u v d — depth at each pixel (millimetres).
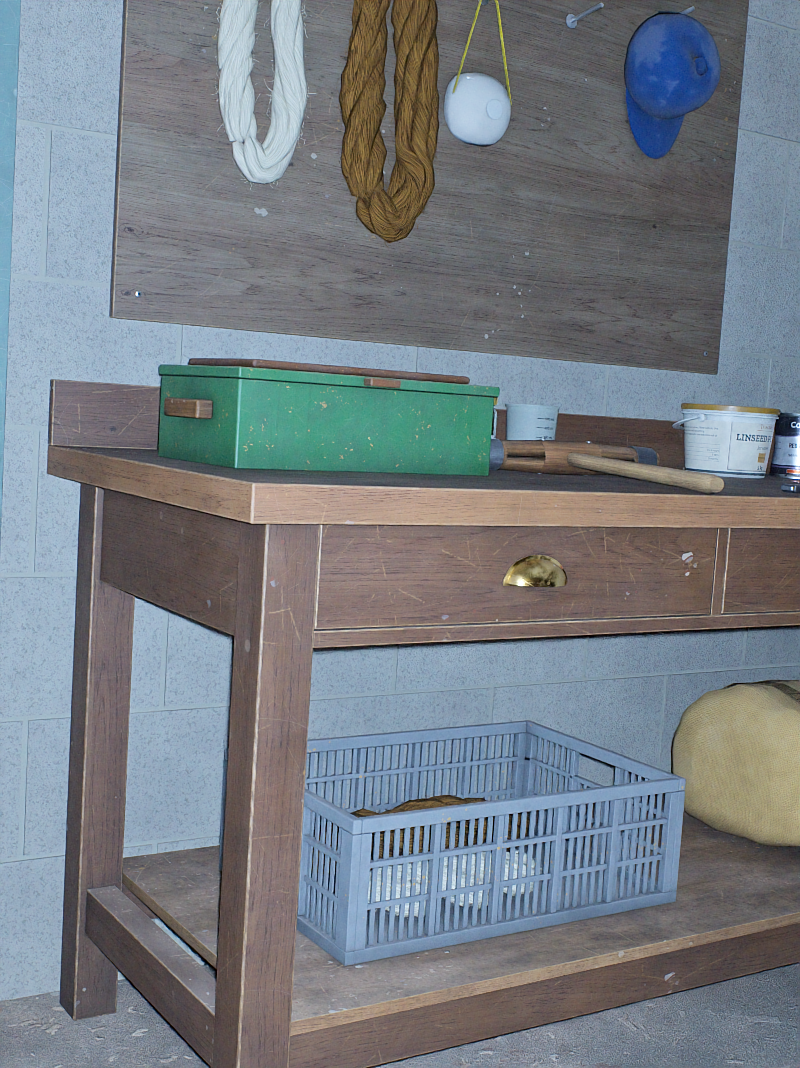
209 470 1649
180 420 1851
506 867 2018
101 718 2042
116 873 2084
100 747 2046
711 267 2734
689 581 1897
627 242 2608
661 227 2650
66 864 2102
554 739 2349
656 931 1991
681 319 2706
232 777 1600
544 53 2452
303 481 1549
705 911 2086
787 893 2191
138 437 2116
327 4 2210
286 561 1544
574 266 2546
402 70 2225
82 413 2063
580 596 1792
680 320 2705
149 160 2079
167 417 1884
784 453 2722
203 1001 1705
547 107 2470
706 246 2720
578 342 2572
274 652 1550
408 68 2207
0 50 1531
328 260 2266
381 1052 1714
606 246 2582
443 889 1960
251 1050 1595
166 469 1668
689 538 1887
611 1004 1923
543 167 2481
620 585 1828
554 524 1698
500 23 2367
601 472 2201
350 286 2294
